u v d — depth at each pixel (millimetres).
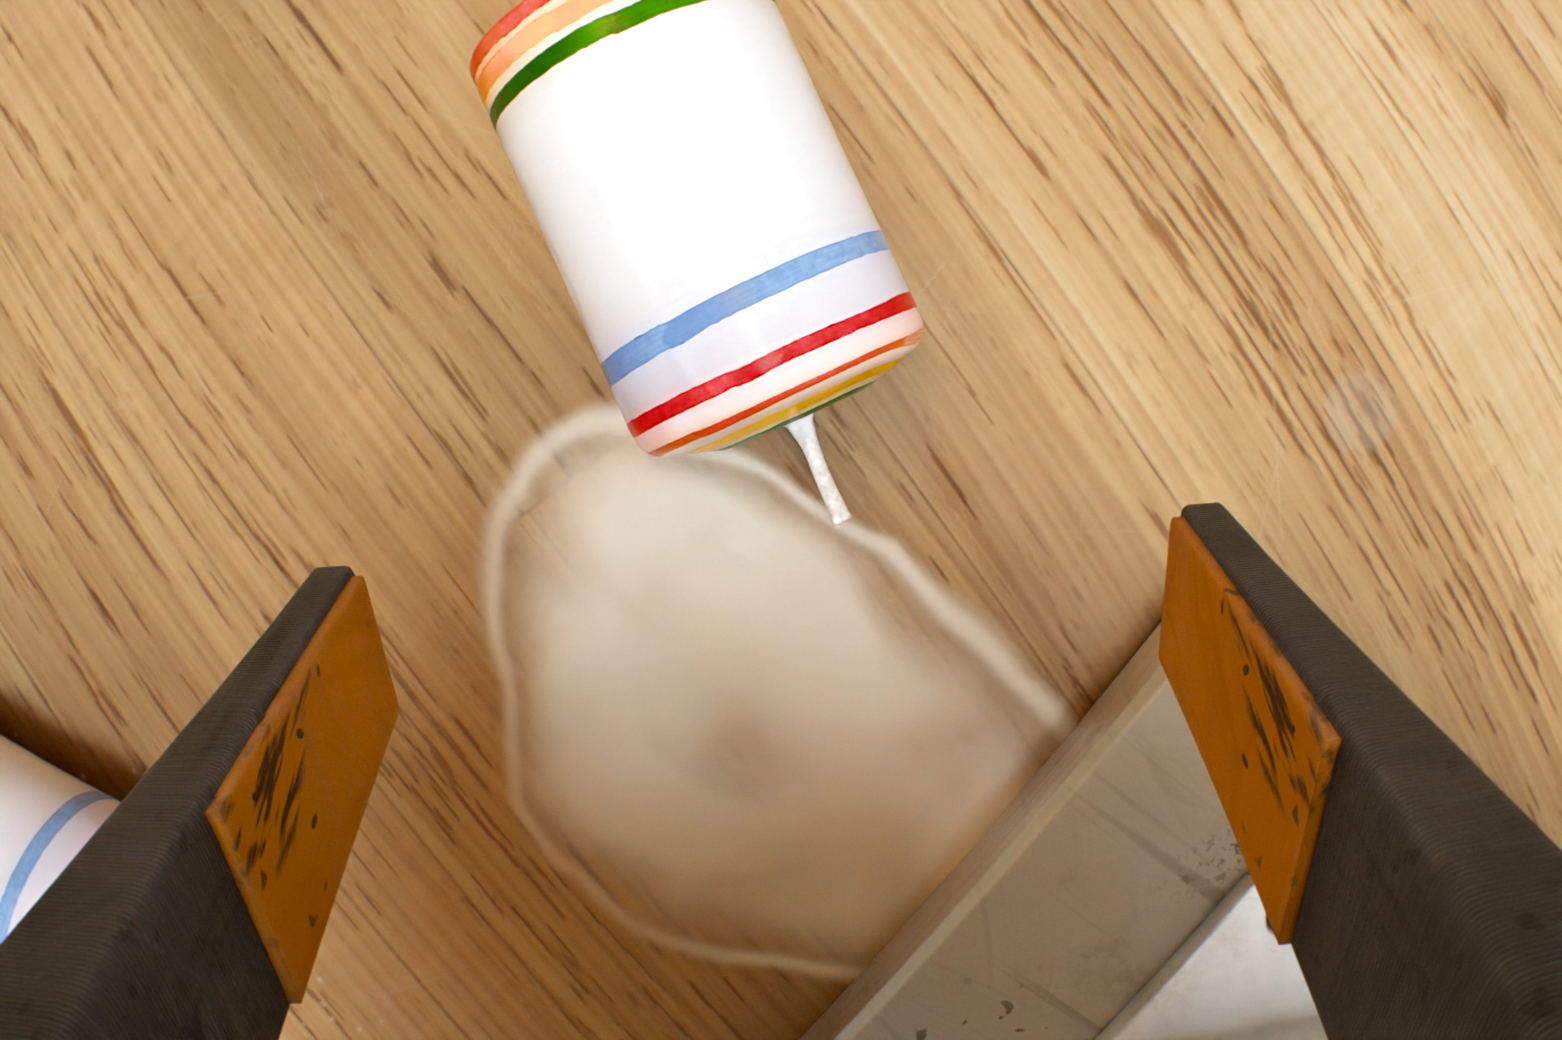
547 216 149
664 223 139
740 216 139
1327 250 175
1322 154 174
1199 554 94
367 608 103
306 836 85
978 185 177
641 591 185
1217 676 90
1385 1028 61
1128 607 183
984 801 186
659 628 185
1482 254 174
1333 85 172
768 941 191
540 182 147
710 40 138
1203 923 172
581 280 149
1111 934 174
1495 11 169
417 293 181
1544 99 170
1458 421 178
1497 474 178
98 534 188
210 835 72
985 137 176
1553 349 175
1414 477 179
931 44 174
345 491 185
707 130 138
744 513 183
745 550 183
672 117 137
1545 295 174
